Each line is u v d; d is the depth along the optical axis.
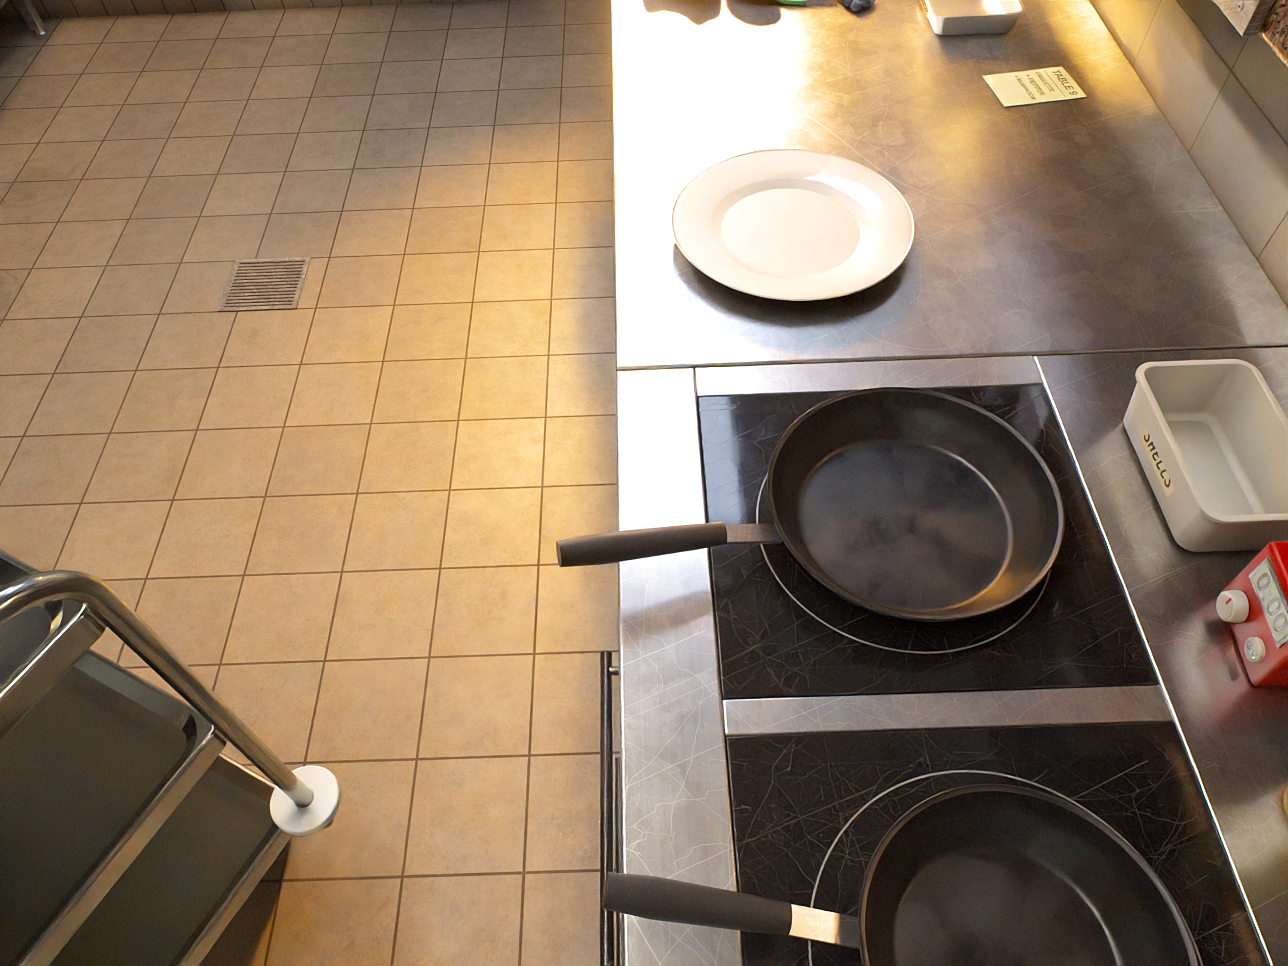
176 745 1.038
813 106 1.188
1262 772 0.665
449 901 1.477
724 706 0.706
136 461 2.038
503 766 1.606
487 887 1.488
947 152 1.121
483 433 2.059
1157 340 0.924
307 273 2.399
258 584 1.840
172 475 2.011
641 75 1.244
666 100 1.206
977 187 1.079
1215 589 0.755
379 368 2.187
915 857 0.624
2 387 2.184
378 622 1.781
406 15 3.198
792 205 1.057
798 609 0.754
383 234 2.486
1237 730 0.684
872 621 0.746
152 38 3.151
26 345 2.267
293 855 1.526
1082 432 0.856
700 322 0.957
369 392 2.142
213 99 2.910
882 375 0.905
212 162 2.707
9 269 2.442
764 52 1.270
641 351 0.934
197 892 1.211
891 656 0.727
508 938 1.442
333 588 1.830
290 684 1.709
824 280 0.968
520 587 1.819
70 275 2.420
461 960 1.426
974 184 1.082
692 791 0.668
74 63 3.066
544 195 2.569
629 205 1.076
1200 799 0.655
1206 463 0.828
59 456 2.052
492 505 1.940
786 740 0.689
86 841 0.977
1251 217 1.004
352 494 1.967
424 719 1.661
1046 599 0.753
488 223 2.502
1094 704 0.699
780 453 0.797
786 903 0.574
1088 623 0.739
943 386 0.895
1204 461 0.830
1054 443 0.849
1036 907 0.612
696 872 0.635
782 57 1.261
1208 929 0.605
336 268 2.408
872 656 0.727
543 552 1.867
